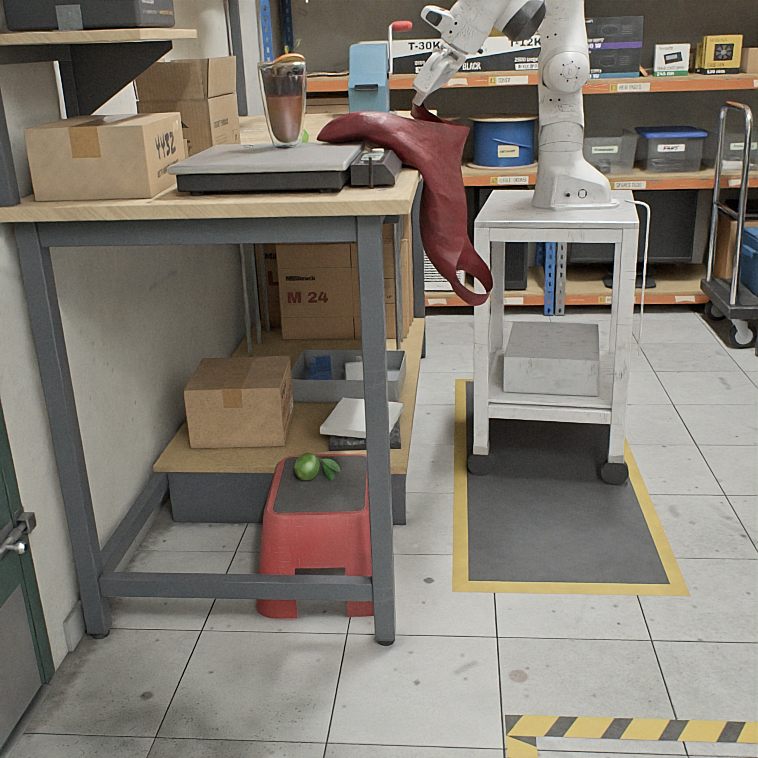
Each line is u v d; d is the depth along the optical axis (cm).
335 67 395.7
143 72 171.7
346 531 181.9
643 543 207.5
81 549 174.3
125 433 209.4
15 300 157.9
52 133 148.1
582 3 214.3
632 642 175.1
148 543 216.4
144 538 218.6
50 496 171.1
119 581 176.8
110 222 150.9
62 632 176.1
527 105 394.7
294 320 306.8
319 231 148.5
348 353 275.5
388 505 165.2
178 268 249.2
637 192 368.8
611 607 185.9
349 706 161.1
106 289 198.5
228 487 220.5
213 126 188.5
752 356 323.0
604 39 341.3
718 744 149.5
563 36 212.5
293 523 181.7
